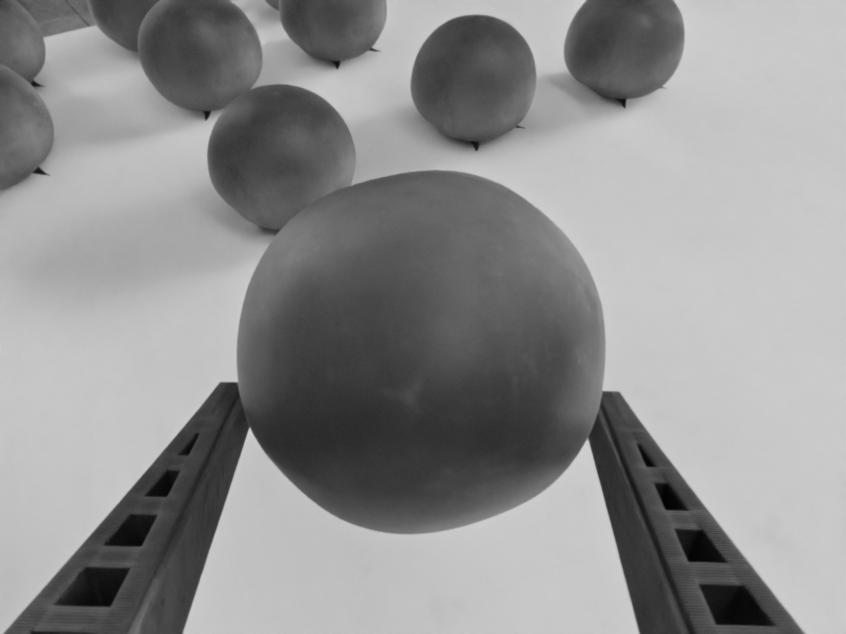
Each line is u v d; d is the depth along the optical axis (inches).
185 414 8.27
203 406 4.21
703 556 3.32
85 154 12.09
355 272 3.24
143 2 13.48
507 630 6.55
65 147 12.24
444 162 11.96
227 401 4.26
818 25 15.83
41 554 7.06
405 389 3.09
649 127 12.77
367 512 3.47
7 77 10.59
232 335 9.15
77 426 8.14
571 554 7.08
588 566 6.99
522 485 3.46
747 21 15.96
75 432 8.08
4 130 10.35
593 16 12.40
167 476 3.68
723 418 8.25
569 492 7.56
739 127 12.78
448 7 16.45
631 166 11.89
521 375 3.21
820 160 12.04
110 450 7.92
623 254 10.30
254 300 3.64
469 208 3.43
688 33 15.52
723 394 8.50
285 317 3.36
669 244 10.46
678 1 16.74
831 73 14.24
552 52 14.85
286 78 14.01
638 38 12.12
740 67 14.40
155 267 10.07
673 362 8.85
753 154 12.16
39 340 9.08
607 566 6.99
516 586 6.85
